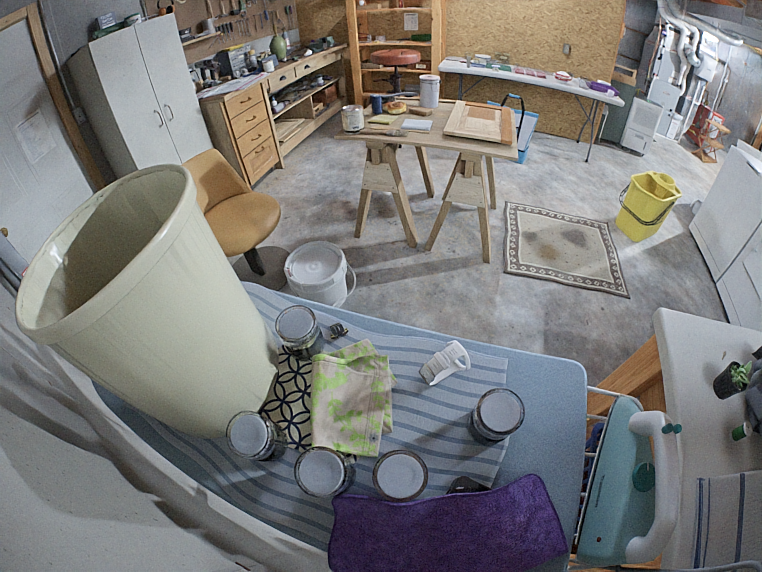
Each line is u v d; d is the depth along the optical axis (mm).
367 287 1724
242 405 370
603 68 2333
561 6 2050
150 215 362
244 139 2106
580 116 2829
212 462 352
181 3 1477
